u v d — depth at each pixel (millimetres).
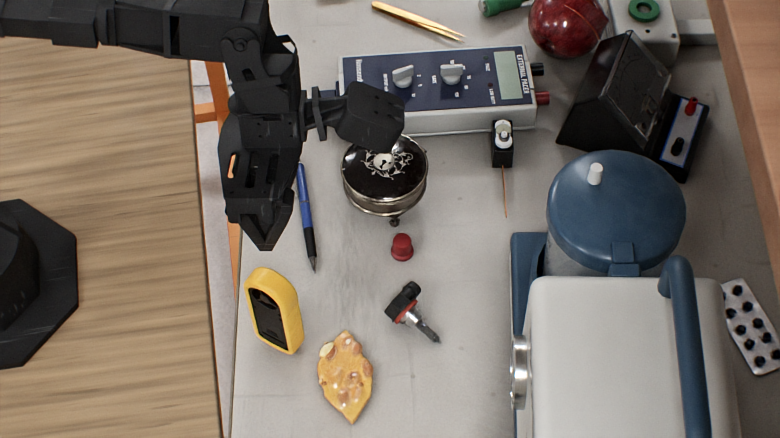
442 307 1097
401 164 1117
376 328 1086
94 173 1271
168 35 821
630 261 899
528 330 887
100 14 814
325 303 1102
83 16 817
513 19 1305
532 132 1213
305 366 1065
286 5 1326
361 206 1126
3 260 1111
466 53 1222
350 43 1290
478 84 1198
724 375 829
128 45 838
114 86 1342
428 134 1206
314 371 1062
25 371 1133
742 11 556
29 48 1381
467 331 1082
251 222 929
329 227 1151
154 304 1174
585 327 855
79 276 1195
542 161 1191
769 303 1089
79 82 1347
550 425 812
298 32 1301
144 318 1165
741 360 1056
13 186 1263
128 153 1285
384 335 1081
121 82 1345
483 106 1181
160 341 1150
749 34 547
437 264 1124
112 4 814
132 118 1314
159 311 1170
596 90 1132
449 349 1071
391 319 1091
